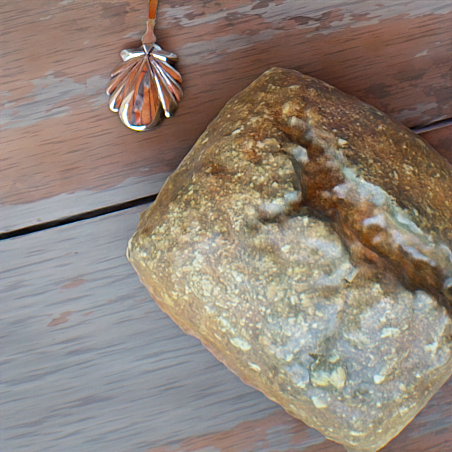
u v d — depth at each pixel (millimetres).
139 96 506
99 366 469
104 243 488
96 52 522
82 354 471
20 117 510
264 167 421
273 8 530
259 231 410
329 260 399
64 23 527
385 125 443
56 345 472
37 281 482
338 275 398
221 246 415
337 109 446
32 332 474
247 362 420
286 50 522
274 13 529
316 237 399
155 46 521
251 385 435
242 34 525
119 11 529
